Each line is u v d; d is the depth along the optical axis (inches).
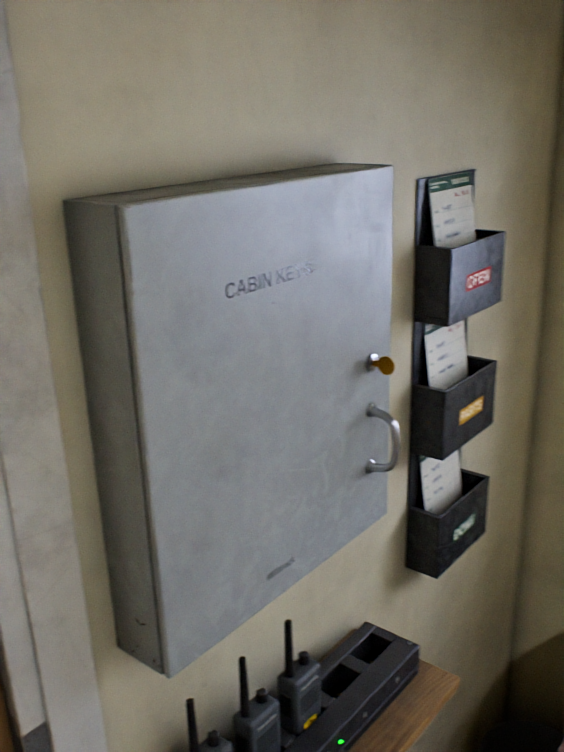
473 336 57.44
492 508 67.49
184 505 30.75
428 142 46.95
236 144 34.01
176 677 37.82
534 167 60.47
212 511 32.18
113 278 26.93
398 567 54.98
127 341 27.45
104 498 31.34
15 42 25.05
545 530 73.84
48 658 30.35
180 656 32.35
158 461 29.13
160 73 29.96
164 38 29.78
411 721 43.39
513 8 52.52
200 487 31.30
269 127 35.48
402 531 54.36
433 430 50.95
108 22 27.67
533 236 62.97
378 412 40.30
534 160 60.21
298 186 32.52
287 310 33.56
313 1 36.18
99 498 31.58
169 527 30.30
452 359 53.78
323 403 37.16
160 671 32.39
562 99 61.82
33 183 26.59
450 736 70.57
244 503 33.79
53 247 27.71
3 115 24.57
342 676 45.19
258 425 33.51
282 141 36.38
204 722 40.34
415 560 55.05
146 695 36.33
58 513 29.40
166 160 31.06
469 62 49.08
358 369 39.07
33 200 26.71
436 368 52.09
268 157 35.83
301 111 37.04
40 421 27.96
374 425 41.43
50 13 25.82
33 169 26.48
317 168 37.05
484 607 70.87
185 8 30.30
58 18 26.09
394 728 42.95
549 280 66.75
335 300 36.29
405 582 56.38
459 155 50.37
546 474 72.12
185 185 31.14
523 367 66.82
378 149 42.83
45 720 31.05
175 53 30.35
